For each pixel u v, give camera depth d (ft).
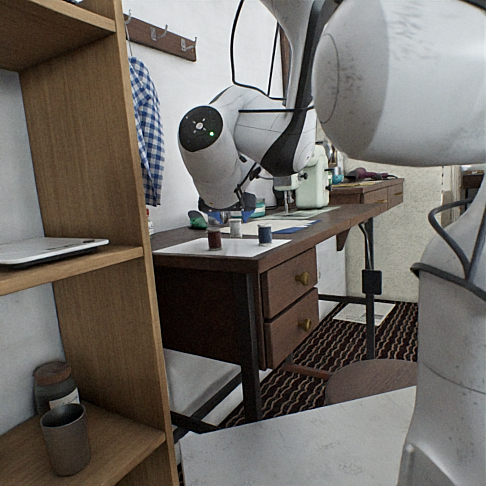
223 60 4.531
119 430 2.448
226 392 4.326
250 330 2.279
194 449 1.349
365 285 4.517
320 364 5.978
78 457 2.086
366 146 0.704
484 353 0.751
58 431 2.004
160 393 2.354
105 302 2.467
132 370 2.456
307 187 4.582
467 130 0.652
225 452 1.322
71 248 1.910
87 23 1.840
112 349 2.525
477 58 0.589
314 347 6.572
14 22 1.790
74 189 2.409
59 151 2.416
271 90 5.574
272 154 1.886
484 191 0.929
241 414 4.869
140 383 2.439
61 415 2.209
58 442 2.019
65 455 2.044
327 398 2.540
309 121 1.836
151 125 3.228
